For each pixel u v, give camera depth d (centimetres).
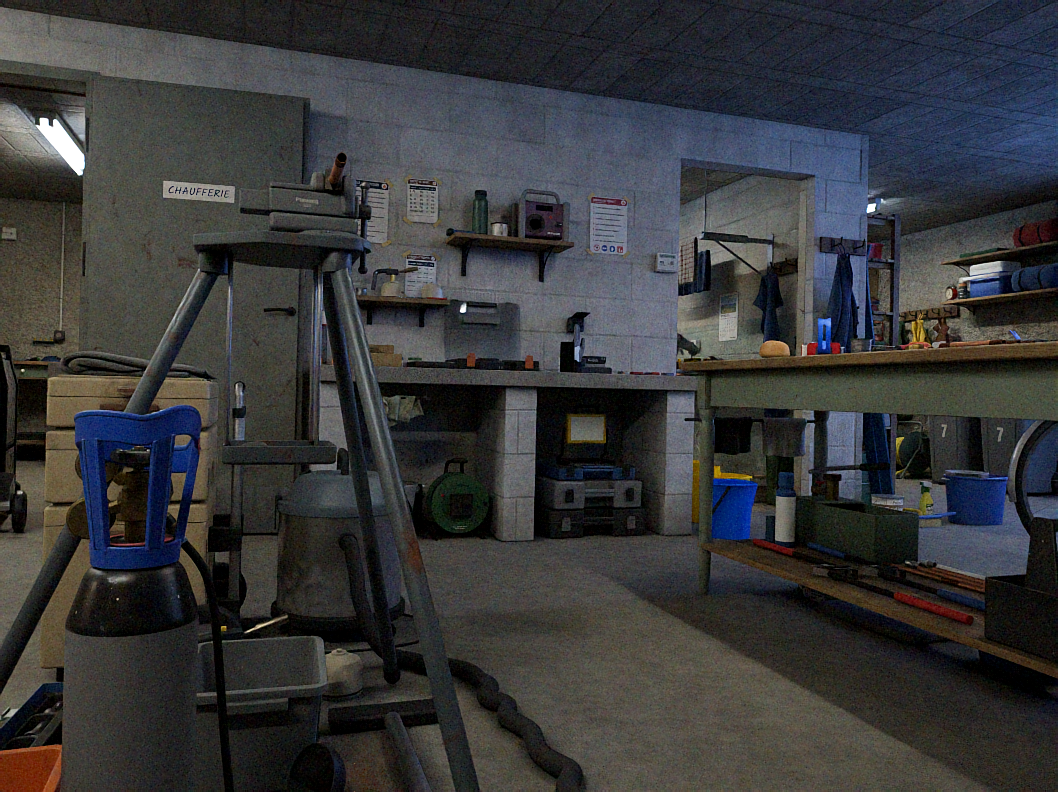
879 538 250.9
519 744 158.5
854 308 476.1
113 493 186.7
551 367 435.0
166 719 91.5
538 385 374.2
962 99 436.6
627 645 222.9
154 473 91.0
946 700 187.4
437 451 415.7
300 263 145.5
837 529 266.8
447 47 386.1
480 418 415.2
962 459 659.8
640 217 451.2
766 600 276.4
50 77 360.8
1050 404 160.0
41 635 182.6
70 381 184.0
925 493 466.7
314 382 147.5
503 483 373.5
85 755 88.6
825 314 489.7
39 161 603.1
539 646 220.2
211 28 371.6
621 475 396.7
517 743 159.0
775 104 450.6
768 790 142.3
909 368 195.0
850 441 495.3
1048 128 479.1
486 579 297.5
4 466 389.9
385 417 124.1
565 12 347.9
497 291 425.7
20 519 362.0
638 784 143.4
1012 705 185.2
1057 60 384.5
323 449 133.5
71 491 184.1
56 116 493.4
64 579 183.6
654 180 454.3
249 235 126.1
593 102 442.8
